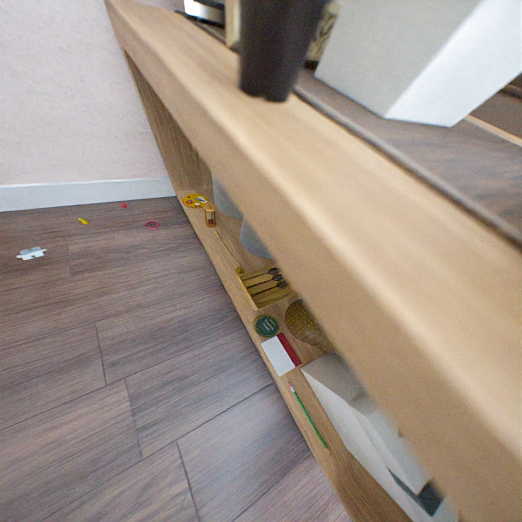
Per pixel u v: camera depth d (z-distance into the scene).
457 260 0.061
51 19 0.237
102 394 0.320
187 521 0.265
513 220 0.086
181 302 0.436
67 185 0.457
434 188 0.088
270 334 0.365
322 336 0.264
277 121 0.097
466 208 0.082
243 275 0.422
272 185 0.067
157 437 0.305
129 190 0.539
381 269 0.050
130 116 0.370
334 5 0.165
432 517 0.163
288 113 0.108
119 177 0.496
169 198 0.619
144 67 0.176
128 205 0.565
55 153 0.388
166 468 0.289
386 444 0.185
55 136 0.359
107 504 0.259
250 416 0.346
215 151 0.104
